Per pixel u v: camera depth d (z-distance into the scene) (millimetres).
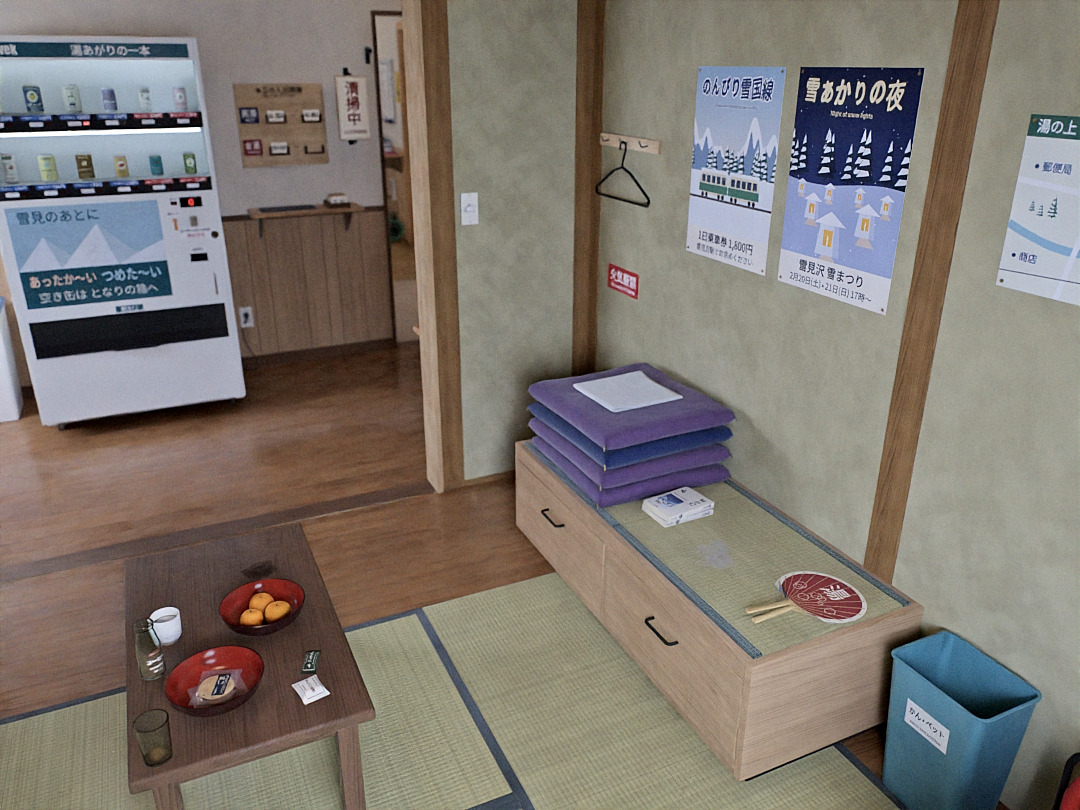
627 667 2586
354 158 4958
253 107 4620
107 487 3676
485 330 3477
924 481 2138
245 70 4557
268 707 1862
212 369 4305
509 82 3167
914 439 2138
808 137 2312
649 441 2664
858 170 2171
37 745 2288
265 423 4330
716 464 2829
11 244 3745
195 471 3820
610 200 3341
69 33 4170
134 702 1876
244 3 4448
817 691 2121
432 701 2448
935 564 2148
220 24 4434
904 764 2074
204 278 4139
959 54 1854
